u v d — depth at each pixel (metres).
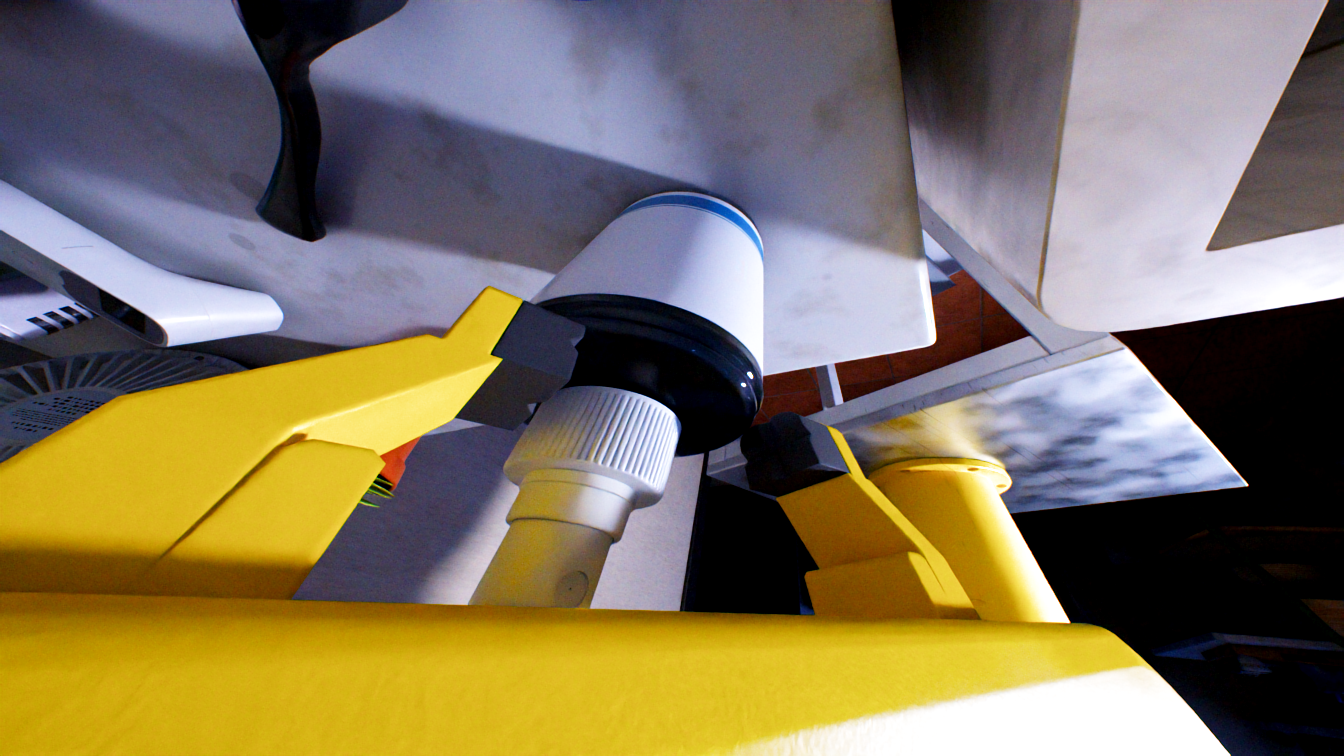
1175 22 0.068
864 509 0.070
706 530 2.171
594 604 0.751
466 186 0.140
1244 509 1.356
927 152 0.177
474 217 0.150
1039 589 0.279
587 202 0.139
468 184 0.139
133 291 0.161
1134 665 0.064
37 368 0.230
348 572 0.453
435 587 0.526
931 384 0.311
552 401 0.066
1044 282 0.114
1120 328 0.124
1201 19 0.068
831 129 0.111
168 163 0.147
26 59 0.122
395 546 0.501
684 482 1.197
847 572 0.066
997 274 0.332
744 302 0.082
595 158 0.126
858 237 0.137
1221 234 0.102
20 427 0.198
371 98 0.119
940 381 0.307
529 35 0.102
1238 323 0.987
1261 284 0.106
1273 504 1.579
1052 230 0.101
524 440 0.060
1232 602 1.649
